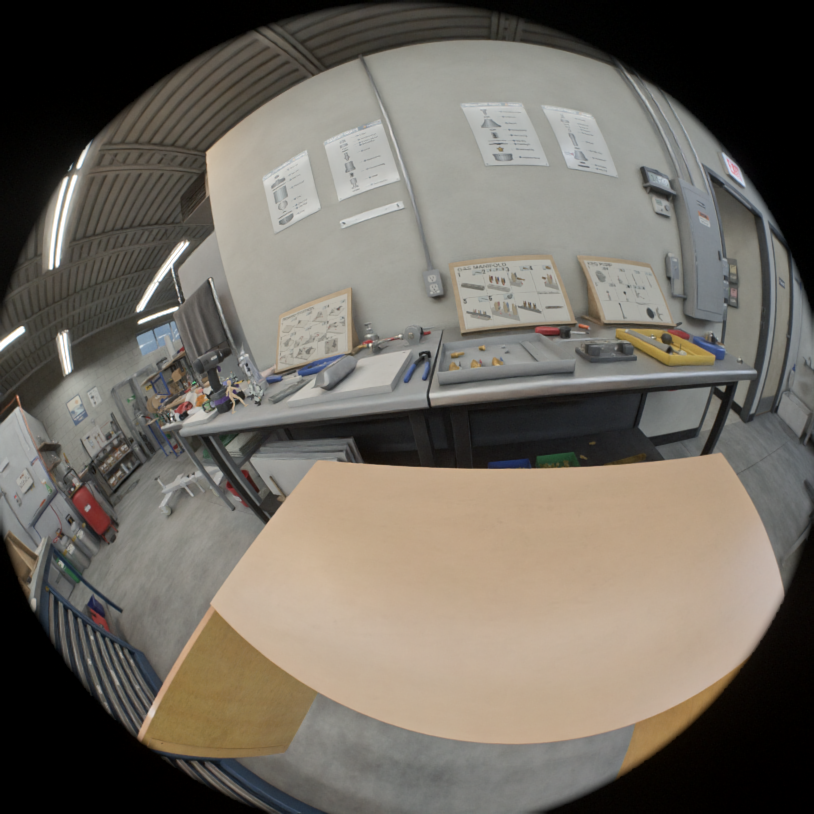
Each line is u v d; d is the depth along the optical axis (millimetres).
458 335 866
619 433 1010
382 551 287
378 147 585
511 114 357
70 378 1387
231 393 708
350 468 461
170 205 1118
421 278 934
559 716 57
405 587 235
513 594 195
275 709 199
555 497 286
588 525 230
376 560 276
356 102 403
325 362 950
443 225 783
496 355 573
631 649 79
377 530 319
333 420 646
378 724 349
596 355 426
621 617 116
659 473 233
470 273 818
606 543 198
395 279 955
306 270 982
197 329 1146
